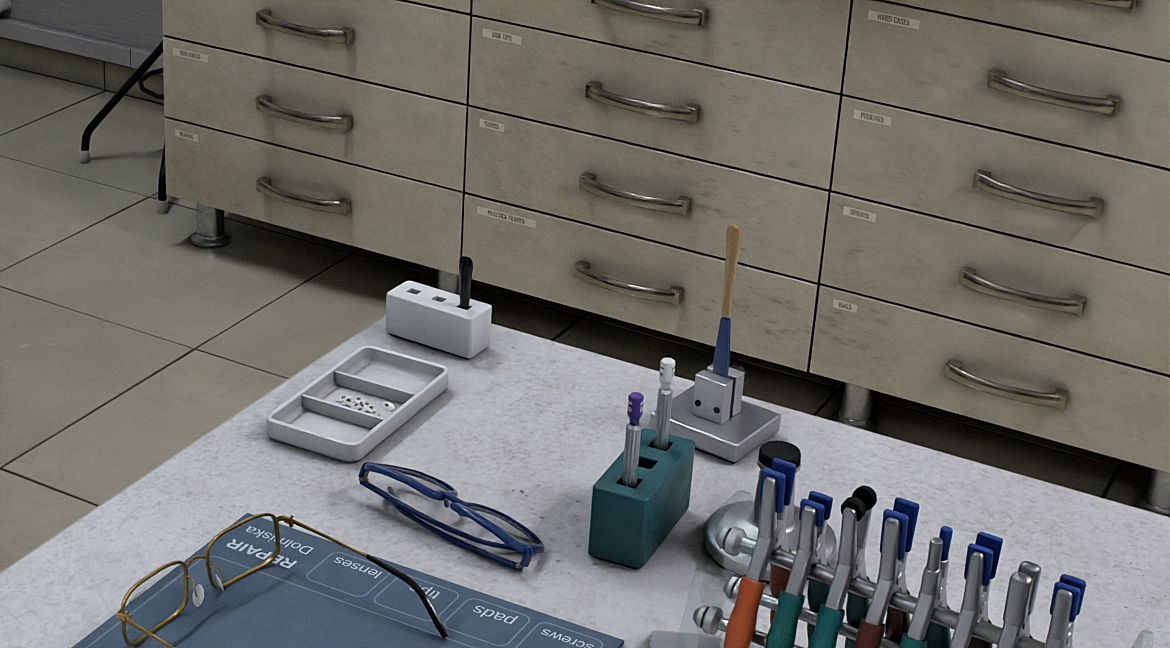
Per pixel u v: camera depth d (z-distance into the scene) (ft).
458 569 3.875
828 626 2.945
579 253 10.006
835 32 8.919
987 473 4.346
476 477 4.202
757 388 10.185
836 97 9.034
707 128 9.406
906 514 2.903
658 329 9.947
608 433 4.412
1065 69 8.471
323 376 4.465
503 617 3.716
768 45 9.100
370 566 3.846
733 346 9.777
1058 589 2.770
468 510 3.904
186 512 4.001
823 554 3.024
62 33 13.669
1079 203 8.569
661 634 3.650
